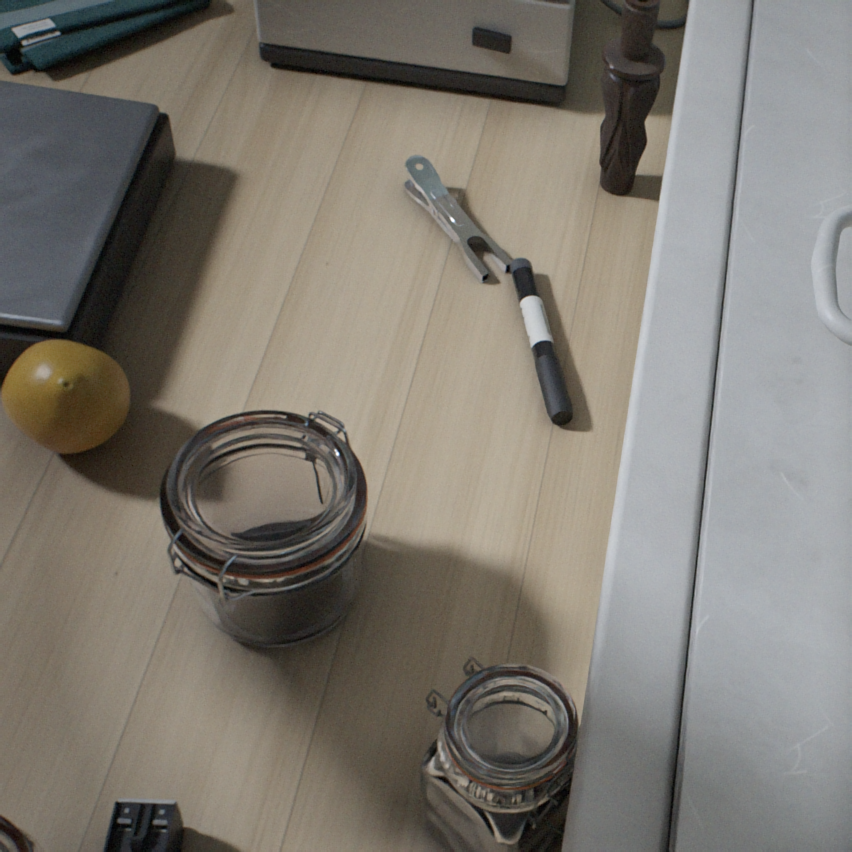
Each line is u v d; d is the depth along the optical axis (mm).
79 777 665
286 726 702
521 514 807
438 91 1012
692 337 679
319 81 993
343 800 685
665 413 647
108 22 965
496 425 842
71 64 953
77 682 693
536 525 804
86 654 703
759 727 548
